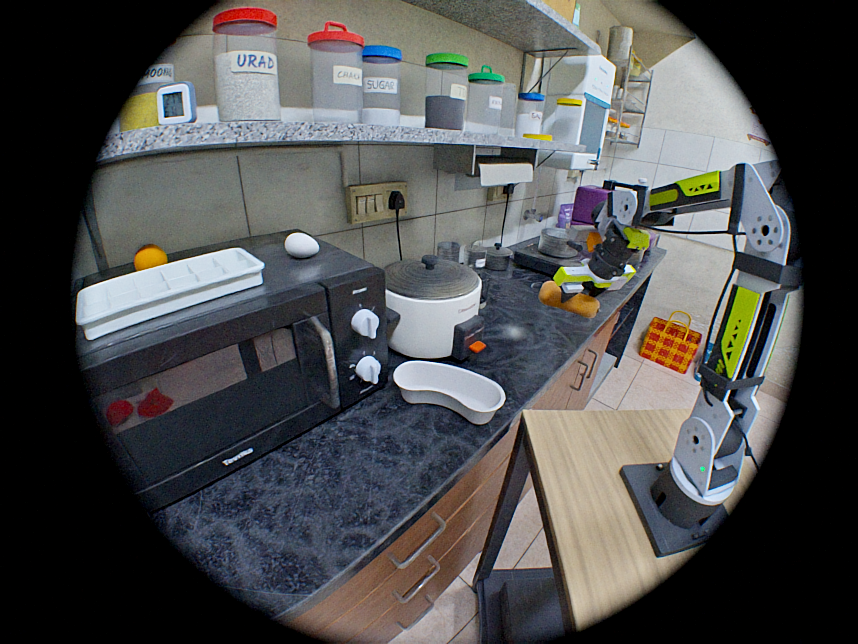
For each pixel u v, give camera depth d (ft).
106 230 1.575
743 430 1.088
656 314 7.330
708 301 6.440
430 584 2.364
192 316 1.185
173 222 1.857
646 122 6.293
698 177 1.166
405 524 1.350
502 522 2.301
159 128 1.063
